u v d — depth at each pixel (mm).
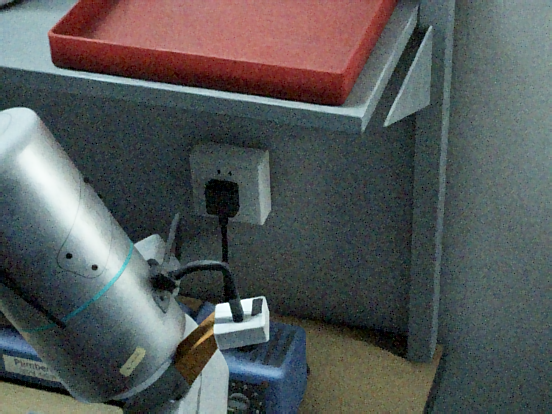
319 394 1488
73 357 852
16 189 799
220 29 1220
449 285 1502
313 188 1482
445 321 1536
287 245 1544
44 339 849
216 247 1582
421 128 1334
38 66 1182
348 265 1533
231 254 1581
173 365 946
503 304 1494
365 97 1119
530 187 1389
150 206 1577
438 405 1620
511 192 1400
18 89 1534
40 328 843
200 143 1483
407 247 1489
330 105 1110
